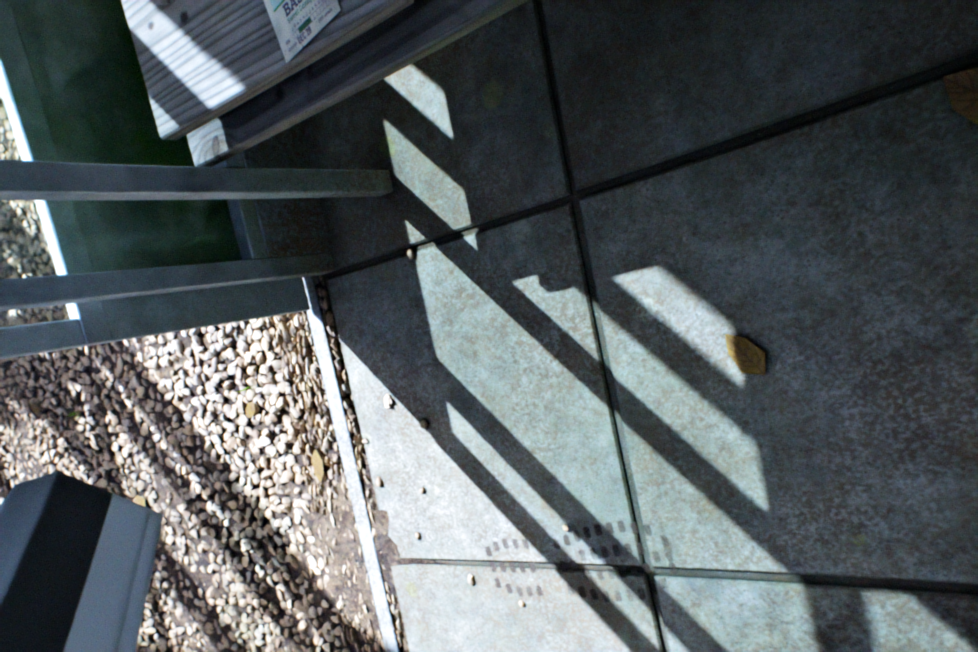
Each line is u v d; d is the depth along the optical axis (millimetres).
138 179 820
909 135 732
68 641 50
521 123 961
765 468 868
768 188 807
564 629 1082
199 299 1096
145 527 63
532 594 1099
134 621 54
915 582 812
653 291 901
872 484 808
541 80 935
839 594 850
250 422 1434
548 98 934
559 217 956
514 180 983
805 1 759
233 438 1462
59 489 60
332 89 757
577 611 1062
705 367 883
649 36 848
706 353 879
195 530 1604
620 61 871
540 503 1063
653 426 936
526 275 1002
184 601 1686
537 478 1057
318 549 1378
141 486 1694
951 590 796
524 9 930
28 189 741
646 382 930
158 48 804
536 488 1062
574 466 1018
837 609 855
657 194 876
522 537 1094
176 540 1652
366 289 1177
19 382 1918
